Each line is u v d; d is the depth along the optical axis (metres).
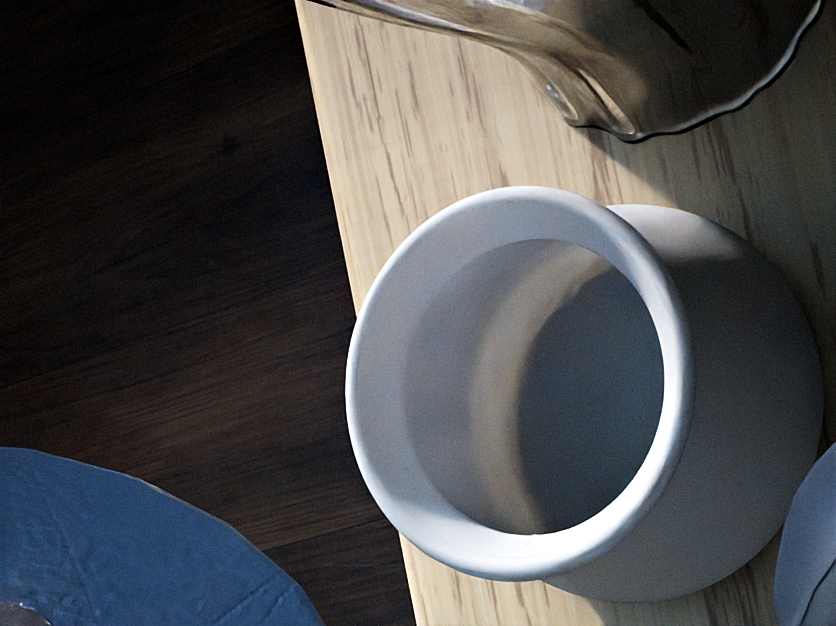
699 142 0.294
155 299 1.356
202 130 1.332
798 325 0.272
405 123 0.321
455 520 0.258
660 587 0.276
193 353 1.339
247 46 1.311
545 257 0.296
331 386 1.280
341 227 0.329
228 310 1.323
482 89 0.313
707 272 0.259
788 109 0.286
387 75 0.322
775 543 0.289
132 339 1.367
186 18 1.337
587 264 0.300
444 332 0.278
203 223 1.333
